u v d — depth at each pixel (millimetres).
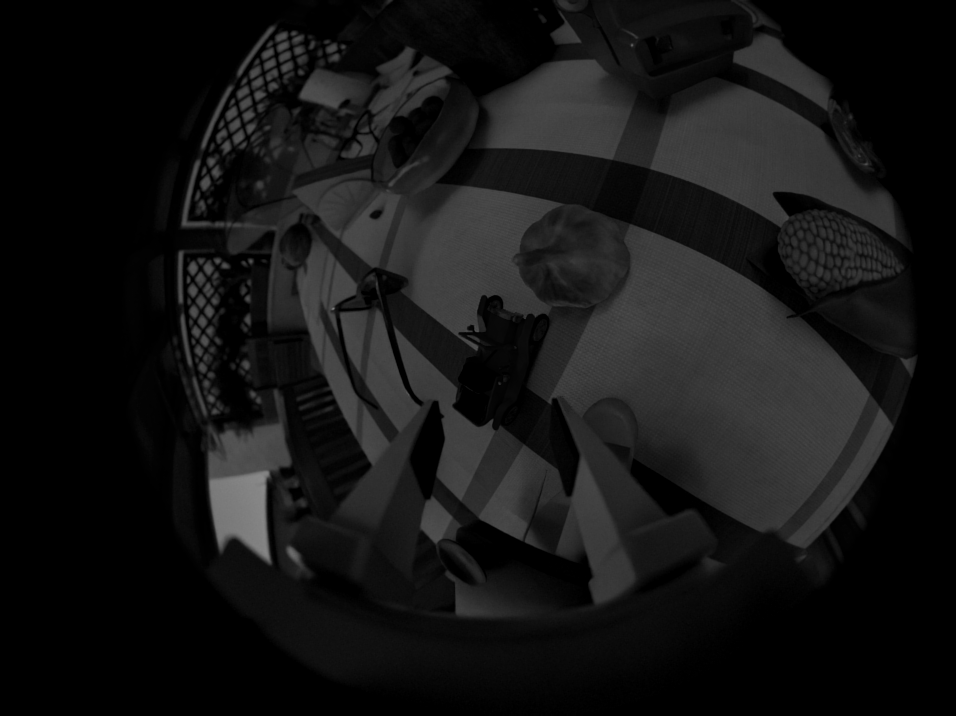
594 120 126
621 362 131
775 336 80
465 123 143
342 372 378
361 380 324
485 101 179
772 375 81
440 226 210
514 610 67
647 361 123
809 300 56
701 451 103
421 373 230
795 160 51
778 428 75
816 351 62
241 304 932
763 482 75
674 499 109
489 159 177
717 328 100
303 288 654
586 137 131
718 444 97
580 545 111
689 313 109
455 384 203
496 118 172
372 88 406
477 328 187
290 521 891
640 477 122
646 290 121
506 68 139
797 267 51
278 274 1068
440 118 129
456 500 216
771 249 73
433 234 215
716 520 89
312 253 508
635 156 116
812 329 64
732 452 92
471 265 189
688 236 106
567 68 129
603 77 115
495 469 184
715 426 99
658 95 91
